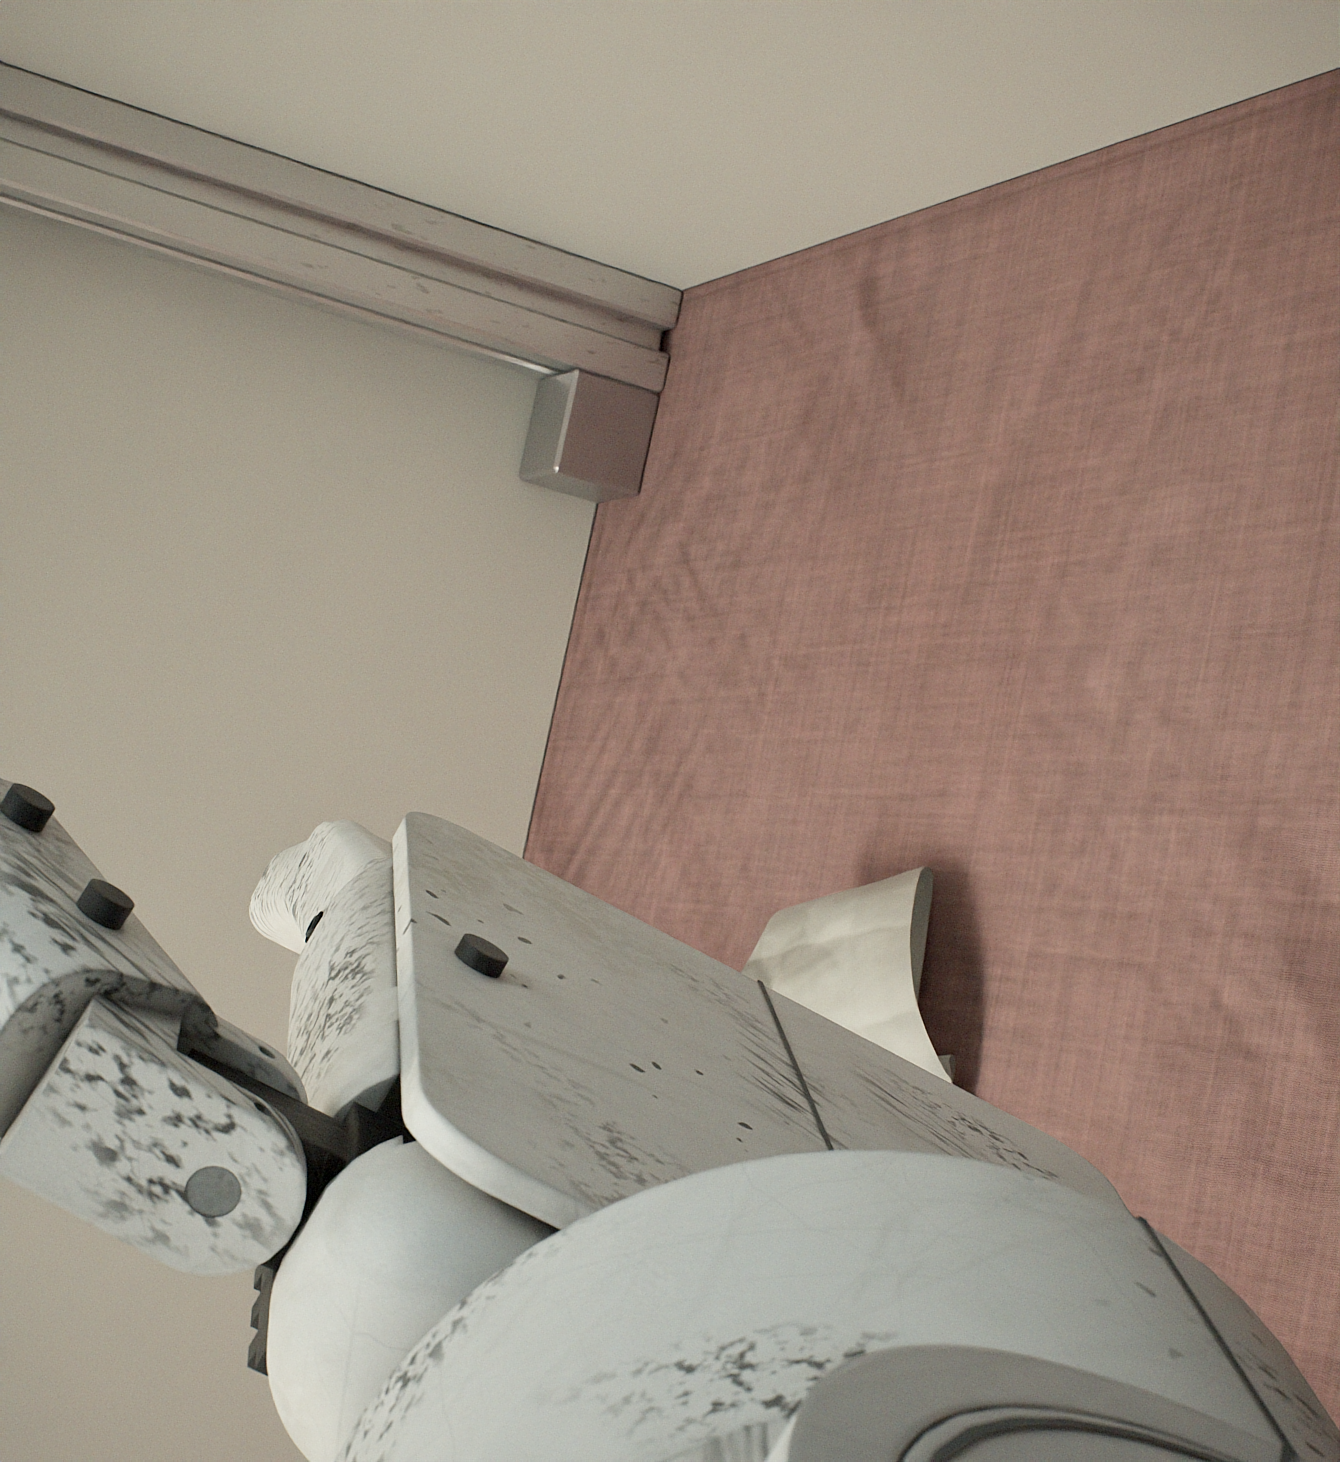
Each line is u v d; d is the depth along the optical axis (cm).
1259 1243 68.1
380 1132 22.0
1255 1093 69.5
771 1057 26.0
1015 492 85.6
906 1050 79.8
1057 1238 17.6
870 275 97.1
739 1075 24.9
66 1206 20.8
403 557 109.6
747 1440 15.2
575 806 108.4
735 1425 15.3
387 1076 22.3
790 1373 15.6
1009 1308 16.4
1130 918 75.6
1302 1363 65.8
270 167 103.3
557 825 109.5
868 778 89.4
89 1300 104.0
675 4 81.2
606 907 27.8
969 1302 16.4
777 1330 16.1
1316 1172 66.9
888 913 82.0
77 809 104.1
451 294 106.2
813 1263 16.9
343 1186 20.8
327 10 87.5
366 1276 20.0
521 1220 20.2
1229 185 79.4
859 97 85.6
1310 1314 66.0
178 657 105.7
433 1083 20.5
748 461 102.1
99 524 104.5
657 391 110.0
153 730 105.3
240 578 106.8
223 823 106.4
